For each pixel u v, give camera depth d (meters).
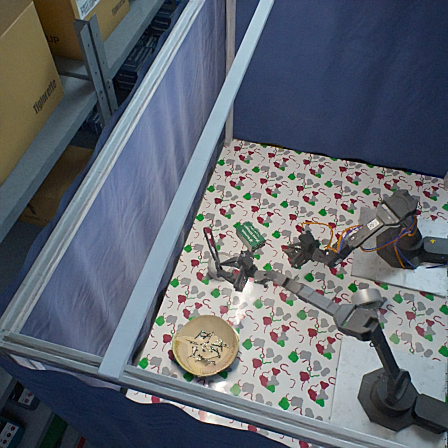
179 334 1.774
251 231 2.048
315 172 2.303
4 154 1.002
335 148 2.306
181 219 0.927
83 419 1.057
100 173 1.022
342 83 2.023
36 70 1.050
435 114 2.023
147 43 1.881
